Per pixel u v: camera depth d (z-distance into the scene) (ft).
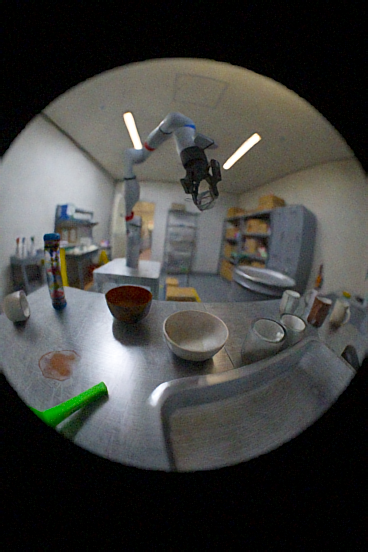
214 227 12.225
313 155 1.941
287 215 4.423
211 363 0.604
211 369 0.559
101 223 9.507
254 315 1.138
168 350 0.694
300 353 0.411
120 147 4.941
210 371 0.545
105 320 0.858
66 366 0.350
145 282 2.211
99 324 0.793
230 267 10.811
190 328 0.845
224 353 0.681
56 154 2.356
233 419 0.225
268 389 0.342
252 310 1.240
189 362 0.611
